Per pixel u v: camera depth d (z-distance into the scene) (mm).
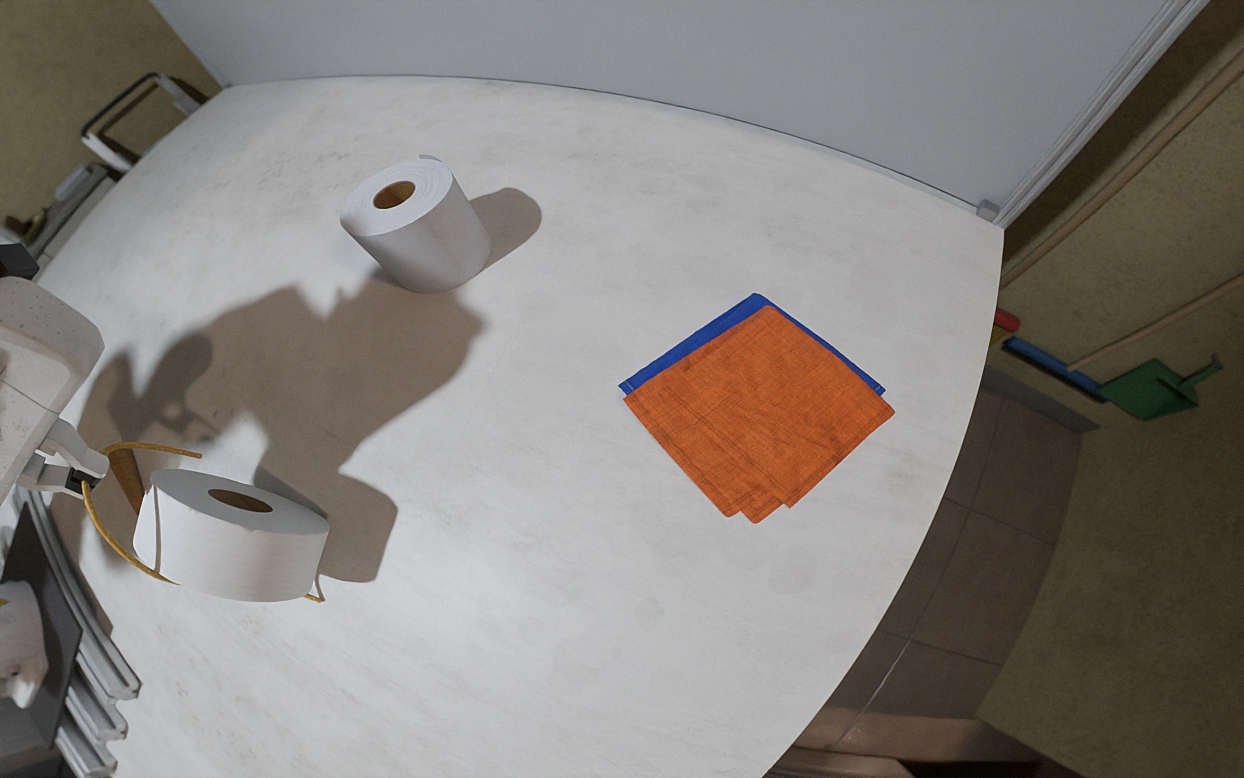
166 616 264
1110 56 154
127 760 179
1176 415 667
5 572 226
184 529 173
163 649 248
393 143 484
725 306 353
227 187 507
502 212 410
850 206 391
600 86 483
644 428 319
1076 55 173
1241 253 315
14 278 84
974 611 892
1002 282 740
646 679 250
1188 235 379
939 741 742
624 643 262
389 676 253
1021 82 230
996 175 337
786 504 289
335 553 292
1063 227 539
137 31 604
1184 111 230
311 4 424
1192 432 594
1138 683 396
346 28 479
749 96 410
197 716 221
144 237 499
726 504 292
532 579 282
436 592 280
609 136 449
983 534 973
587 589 278
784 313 339
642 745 229
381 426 331
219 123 644
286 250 423
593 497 302
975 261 361
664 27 358
